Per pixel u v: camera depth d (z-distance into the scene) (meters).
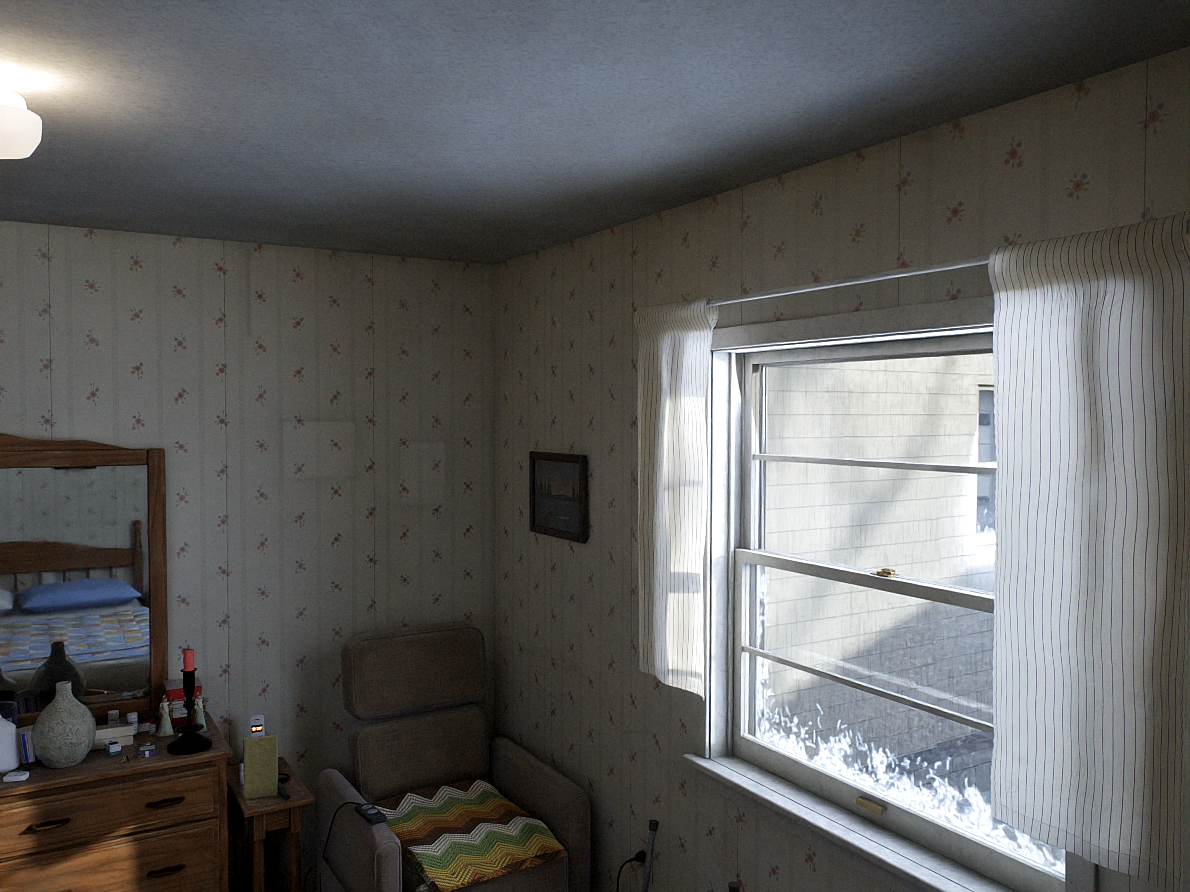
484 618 3.879
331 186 2.525
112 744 2.888
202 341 3.294
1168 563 1.522
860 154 2.163
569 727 3.371
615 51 1.579
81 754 2.800
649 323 2.709
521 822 3.089
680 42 1.541
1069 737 1.658
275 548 3.442
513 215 2.890
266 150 2.180
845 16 1.439
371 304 3.597
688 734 2.763
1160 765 1.527
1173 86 1.575
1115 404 1.564
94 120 1.958
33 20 1.459
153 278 3.209
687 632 2.627
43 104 1.857
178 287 3.250
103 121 1.965
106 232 3.132
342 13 1.431
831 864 2.277
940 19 1.449
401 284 3.656
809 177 2.304
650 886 2.945
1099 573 1.596
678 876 2.817
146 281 3.198
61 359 3.077
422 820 3.095
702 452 2.565
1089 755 1.620
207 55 1.601
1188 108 1.556
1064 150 1.741
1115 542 1.574
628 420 3.010
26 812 2.655
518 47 1.563
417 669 3.379
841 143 2.114
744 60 1.619
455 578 3.808
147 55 1.601
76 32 1.505
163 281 3.225
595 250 3.166
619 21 1.459
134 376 3.188
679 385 2.628
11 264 2.998
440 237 3.254
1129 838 1.572
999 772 1.781
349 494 3.576
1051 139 1.763
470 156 2.227
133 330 3.182
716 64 1.637
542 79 1.713
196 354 3.286
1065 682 1.663
